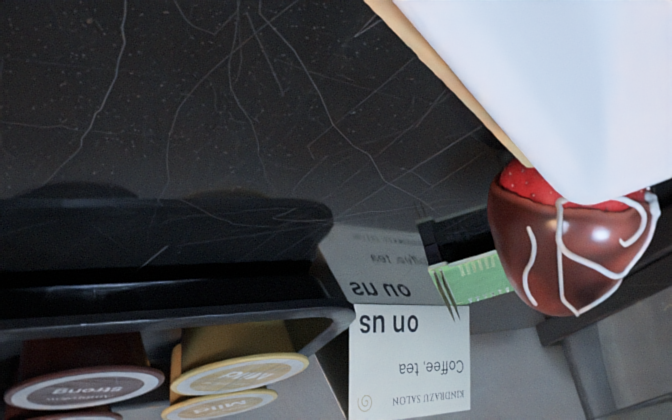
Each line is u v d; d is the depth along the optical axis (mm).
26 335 196
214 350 237
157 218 195
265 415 382
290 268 257
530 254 182
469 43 65
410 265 285
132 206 186
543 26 81
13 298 203
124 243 206
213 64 138
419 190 217
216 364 231
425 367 343
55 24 118
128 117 148
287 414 387
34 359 210
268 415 382
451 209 238
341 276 278
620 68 108
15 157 152
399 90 162
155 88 141
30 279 215
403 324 337
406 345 337
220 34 131
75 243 198
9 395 210
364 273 281
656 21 105
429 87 164
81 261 211
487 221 257
